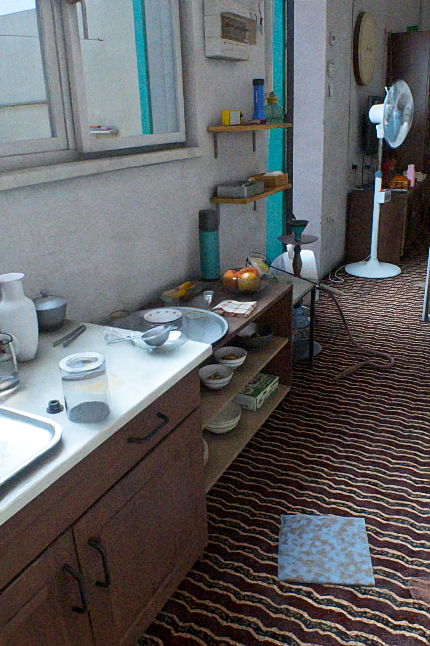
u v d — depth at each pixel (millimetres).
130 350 1149
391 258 4009
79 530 884
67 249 1458
